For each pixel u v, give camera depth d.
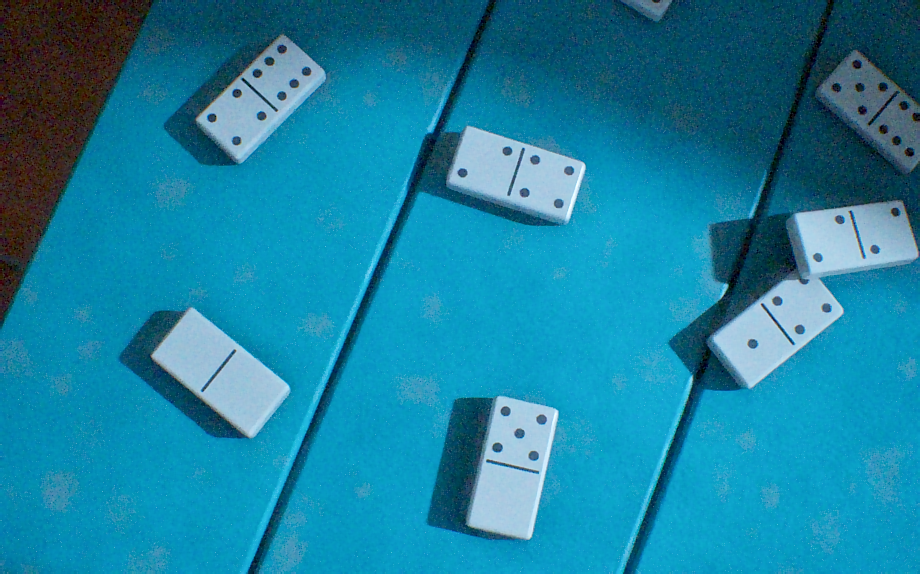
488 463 0.494
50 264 0.515
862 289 0.520
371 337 0.512
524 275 0.518
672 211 0.525
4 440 0.501
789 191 0.527
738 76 0.537
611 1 0.542
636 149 0.530
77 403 0.505
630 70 0.536
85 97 1.117
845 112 0.526
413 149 0.528
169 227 0.519
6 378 0.506
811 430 0.508
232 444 0.503
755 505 0.502
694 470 0.504
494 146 0.519
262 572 0.493
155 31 0.536
